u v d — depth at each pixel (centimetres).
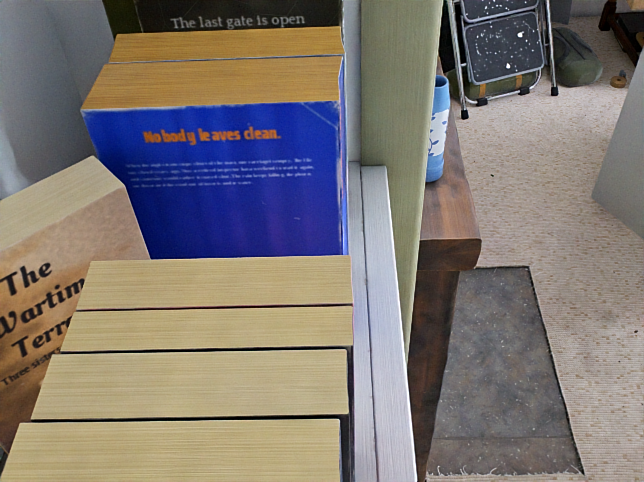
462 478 175.9
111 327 24.7
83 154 54.3
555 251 232.6
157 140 32.7
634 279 222.1
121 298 25.6
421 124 55.1
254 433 21.4
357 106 54.5
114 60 34.4
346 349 23.8
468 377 198.4
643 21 320.0
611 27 326.0
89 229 30.4
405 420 40.8
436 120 93.8
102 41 50.3
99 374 23.2
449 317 110.8
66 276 30.9
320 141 32.7
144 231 37.5
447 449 182.7
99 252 31.5
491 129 283.5
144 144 32.9
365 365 43.7
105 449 21.2
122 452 21.1
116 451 21.1
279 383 22.6
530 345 205.5
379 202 54.8
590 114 287.9
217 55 34.3
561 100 296.2
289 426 21.5
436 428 187.2
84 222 29.9
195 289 25.8
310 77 32.4
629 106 217.7
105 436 21.5
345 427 22.4
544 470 177.3
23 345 31.4
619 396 191.8
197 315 24.9
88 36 50.0
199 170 34.1
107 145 32.9
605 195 243.3
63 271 30.6
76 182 30.7
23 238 28.2
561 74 300.4
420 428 139.6
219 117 31.6
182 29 41.0
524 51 286.8
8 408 33.0
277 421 21.6
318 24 40.7
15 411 33.4
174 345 24.0
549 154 270.1
